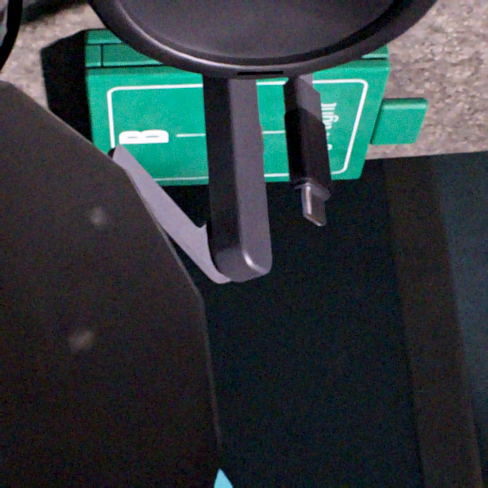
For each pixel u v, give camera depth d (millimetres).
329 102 409
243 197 274
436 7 398
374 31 212
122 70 389
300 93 317
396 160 1654
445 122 464
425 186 1640
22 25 391
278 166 446
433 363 1543
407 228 1615
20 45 401
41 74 417
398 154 483
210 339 1576
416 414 1517
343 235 1630
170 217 263
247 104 288
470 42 417
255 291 1601
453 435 1507
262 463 1512
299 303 1593
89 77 387
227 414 1537
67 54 407
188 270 1614
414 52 420
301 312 1588
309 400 1542
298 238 1629
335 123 422
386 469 1506
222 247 271
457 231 2745
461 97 449
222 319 1586
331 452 1516
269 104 408
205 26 210
